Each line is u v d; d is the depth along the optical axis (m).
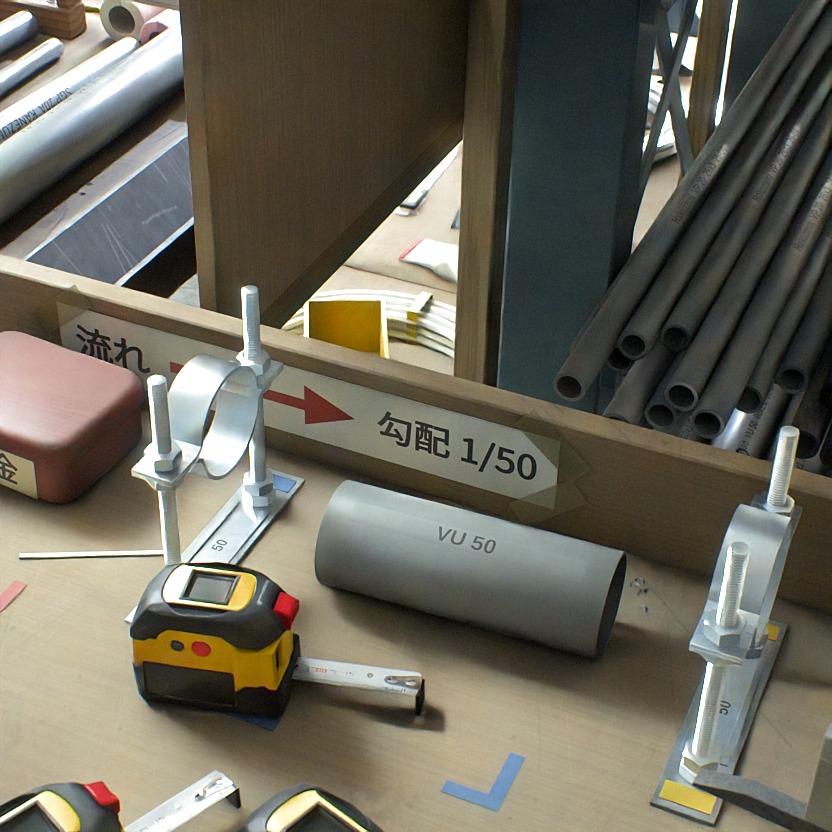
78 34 1.499
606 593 0.819
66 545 0.921
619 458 0.890
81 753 0.794
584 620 0.821
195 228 0.980
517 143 1.318
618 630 0.874
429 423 0.933
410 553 0.847
